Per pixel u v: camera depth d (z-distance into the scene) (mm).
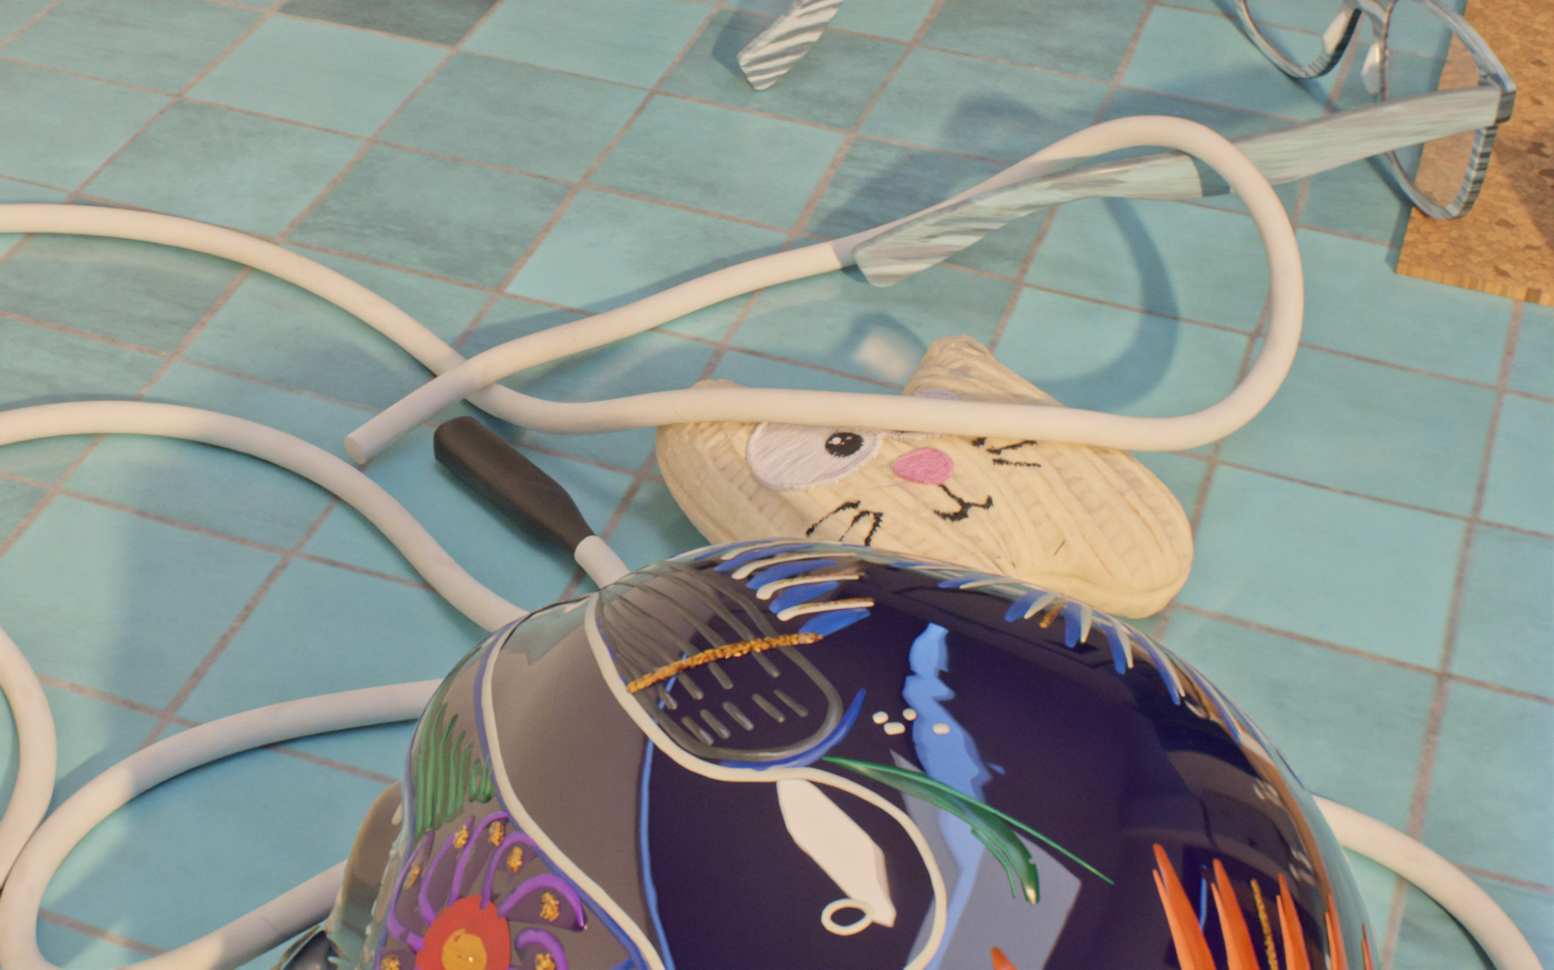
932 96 728
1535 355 634
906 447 541
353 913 397
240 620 542
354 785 504
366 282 645
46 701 513
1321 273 661
